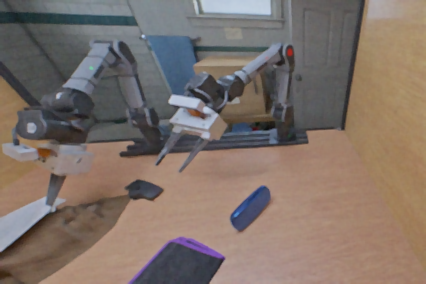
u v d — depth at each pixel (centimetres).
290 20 155.4
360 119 81.1
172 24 157.7
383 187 65.1
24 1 134.3
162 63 165.9
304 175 74.0
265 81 200.1
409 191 51.1
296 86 188.8
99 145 85.8
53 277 43.4
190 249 48.7
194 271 44.6
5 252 42.2
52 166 45.9
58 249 46.0
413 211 50.0
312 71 184.0
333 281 44.6
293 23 156.0
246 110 164.3
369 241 52.9
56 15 141.5
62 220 48.5
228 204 61.6
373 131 69.8
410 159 49.8
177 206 60.3
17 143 43.2
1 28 129.9
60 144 47.7
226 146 85.2
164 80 181.6
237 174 73.2
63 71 162.4
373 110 68.7
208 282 43.3
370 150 73.3
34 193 62.6
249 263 47.2
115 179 69.0
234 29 167.6
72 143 49.0
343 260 48.5
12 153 41.8
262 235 53.3
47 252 44.6
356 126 86.1
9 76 65.8
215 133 50.4
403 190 53.8
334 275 45.6
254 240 52.0
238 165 77.6
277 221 57.1
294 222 57.0
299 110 205.9
